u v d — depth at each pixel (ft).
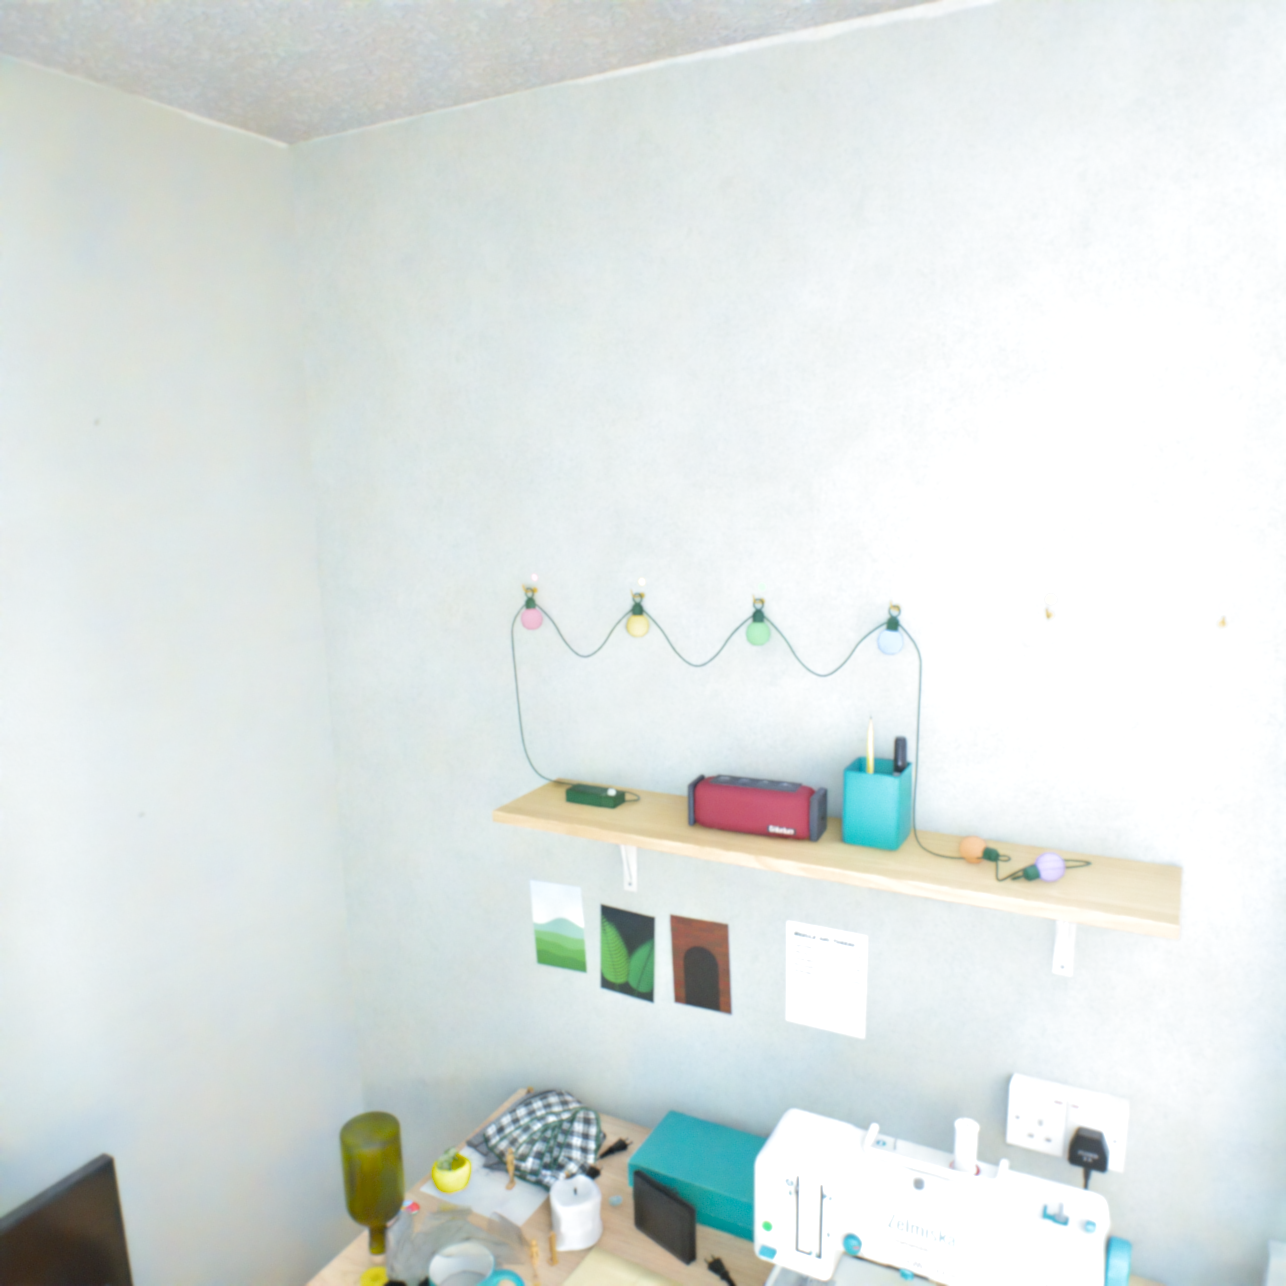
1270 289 3.623
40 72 4.355
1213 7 3.552
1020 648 4.244
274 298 5.578
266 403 5.584
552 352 5.038
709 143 4.492
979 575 4.271
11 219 4.302
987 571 4.253
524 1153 5.134
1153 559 3.953
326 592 6.014
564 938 5.615
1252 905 3.991
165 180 4.935
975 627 4.315
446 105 5.041
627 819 4.782
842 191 4.263
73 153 4.518
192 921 5.380
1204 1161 4.236
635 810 4.903
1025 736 4.294
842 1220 3.730
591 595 5.169
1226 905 4.036
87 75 4.487
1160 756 4.060
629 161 4.680
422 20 4.051
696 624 4.923
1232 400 3.738
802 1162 3.835
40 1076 4.675
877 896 4.726
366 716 6.032
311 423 5.848
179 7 3.854
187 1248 5.466
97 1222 4.208
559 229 4.906
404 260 5.357
